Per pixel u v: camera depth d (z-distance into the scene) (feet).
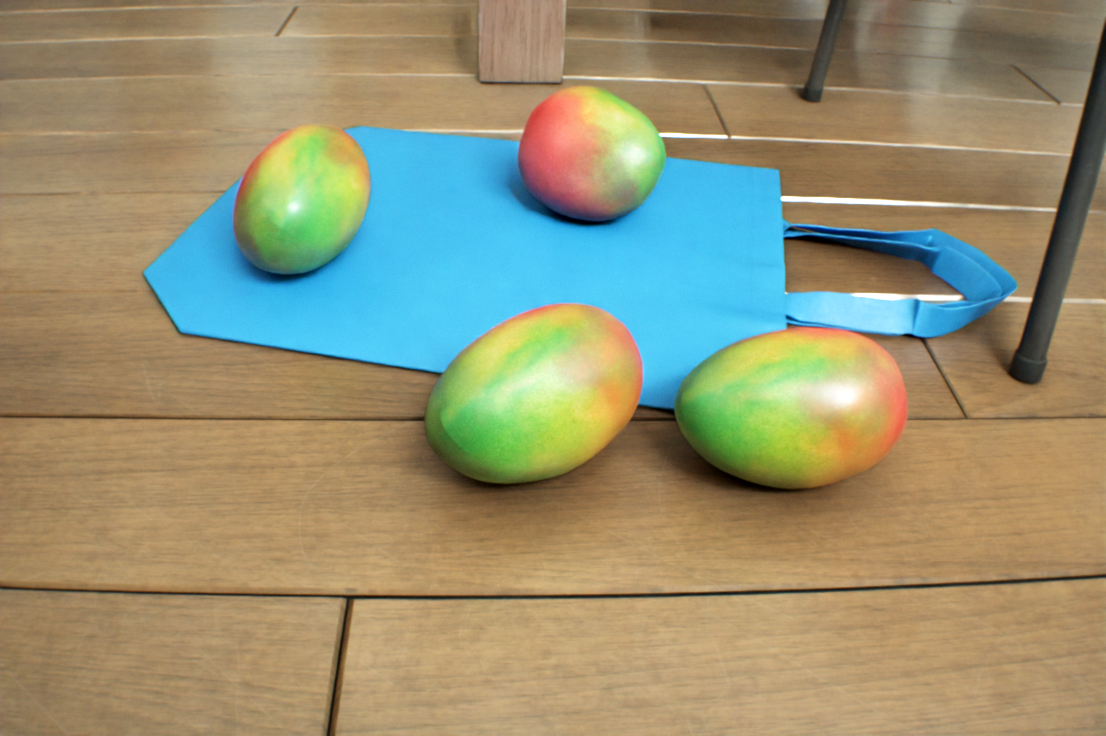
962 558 1.544
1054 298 1.864
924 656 1.380
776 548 1.551
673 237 2.299
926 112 3.233
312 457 1.677
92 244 2.249
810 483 1.561
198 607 1.395
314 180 1.903
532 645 1.376
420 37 3.602
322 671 1.319
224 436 1.709
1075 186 1.766
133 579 1.427
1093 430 1.836
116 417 1.774
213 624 1.371
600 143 2.143
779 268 2.191
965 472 1.720
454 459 1.489
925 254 2.305
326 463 1.666
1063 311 2.201
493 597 1.477
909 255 2.333
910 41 3.928
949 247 2.264
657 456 1.723
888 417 1.483
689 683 1.333
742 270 2.187
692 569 1.508
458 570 1.485
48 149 2.691
